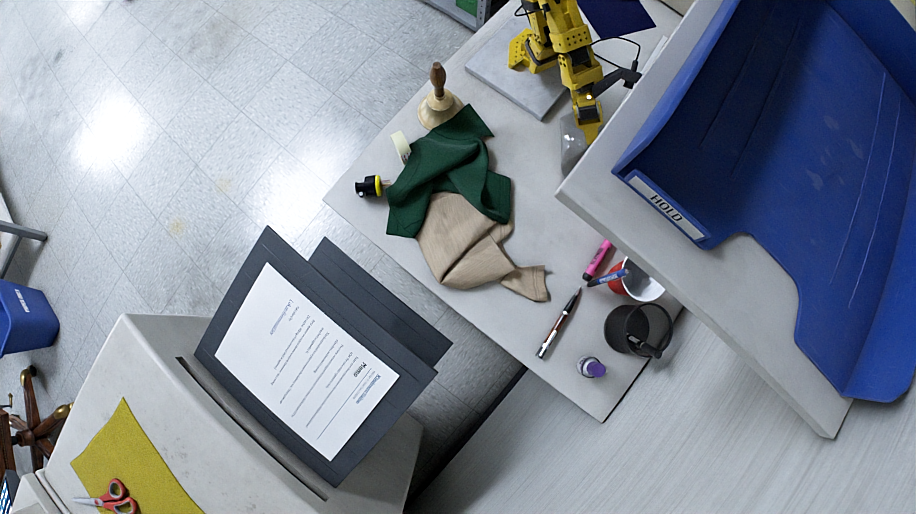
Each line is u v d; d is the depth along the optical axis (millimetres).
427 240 718
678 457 437
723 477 342
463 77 777
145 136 1729
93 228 1660
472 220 723
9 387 1516
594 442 663
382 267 1637
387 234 731
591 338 706
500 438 1148
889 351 207
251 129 1726
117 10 1870
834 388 237
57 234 1655
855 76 276
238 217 1666
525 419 1088
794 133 264
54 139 1741
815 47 278
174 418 593
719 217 253
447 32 1794
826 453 241
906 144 266
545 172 749
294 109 1738
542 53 654
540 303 715
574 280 721
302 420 685
